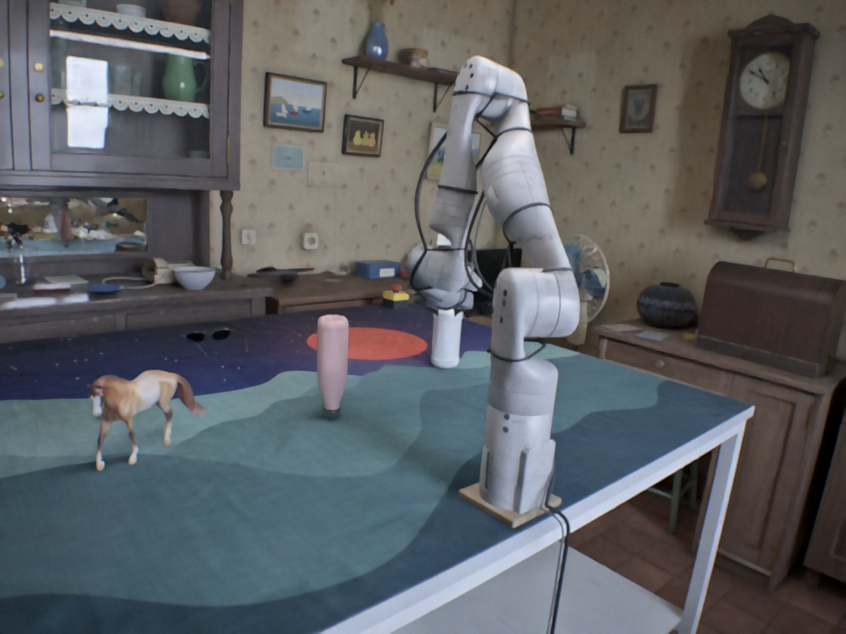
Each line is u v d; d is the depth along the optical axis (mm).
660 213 2595
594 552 2144
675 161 2515
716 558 2094
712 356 2032
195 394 1186
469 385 1359
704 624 1780
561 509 845
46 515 729
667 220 2574
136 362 1352
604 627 1437
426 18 2735
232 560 680
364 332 1768
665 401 1333
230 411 1115
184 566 661
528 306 744
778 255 2237
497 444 804
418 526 781
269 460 934
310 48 2395
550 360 1605
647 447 1076
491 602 1512
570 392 1355
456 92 977
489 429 816
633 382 1458
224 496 817
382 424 1107
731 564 2052
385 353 1567
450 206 991
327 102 2502
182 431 1012
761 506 1944
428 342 1705
